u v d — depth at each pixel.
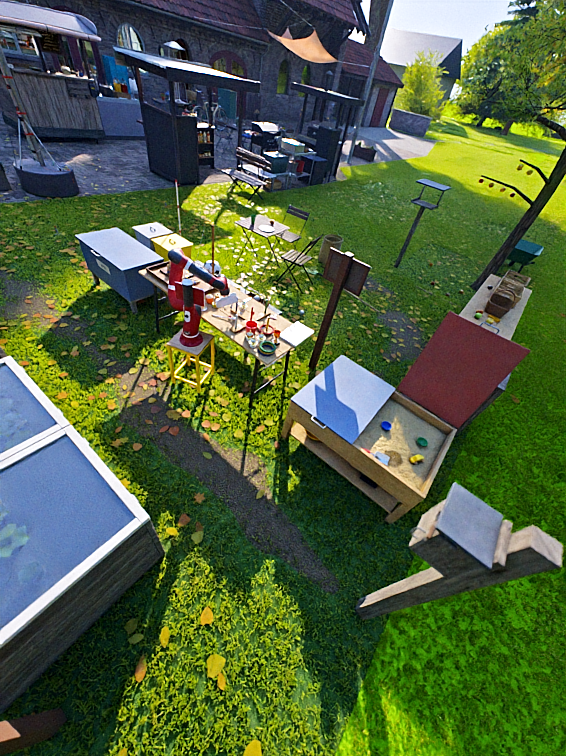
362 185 10.340
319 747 1.645
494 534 1.045
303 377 3.485
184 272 3.190
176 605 1.927
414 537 1.237
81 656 1.725
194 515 2.304
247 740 1.620
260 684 1.756
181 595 1.964
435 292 5.596
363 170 12.179
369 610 1.892
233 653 1.822
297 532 2.341
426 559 1.196
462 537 1.018
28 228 4.787
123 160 7.919
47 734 1.448
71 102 7.696
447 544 1.041
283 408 3.137
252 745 1.598
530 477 3.059
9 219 4.872
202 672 1.751
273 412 3.077
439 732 1.753
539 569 0.936
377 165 13.351
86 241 3.583
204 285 3.113
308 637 1.926
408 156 16.637
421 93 24.217
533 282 6.719
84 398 2.849
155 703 1.631
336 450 2.463
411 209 9.279
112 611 1.864
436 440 2.571
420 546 1.180
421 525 1.256
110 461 2.482
